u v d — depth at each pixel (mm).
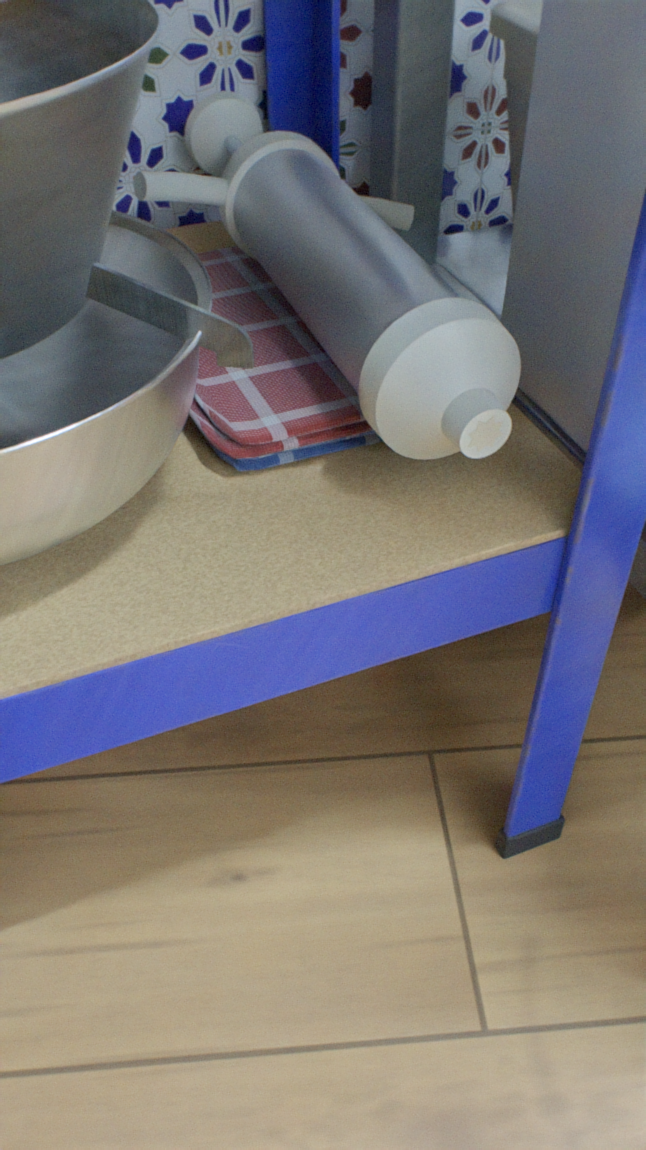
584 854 592
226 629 379
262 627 384
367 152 694
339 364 434
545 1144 475
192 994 531
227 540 415
